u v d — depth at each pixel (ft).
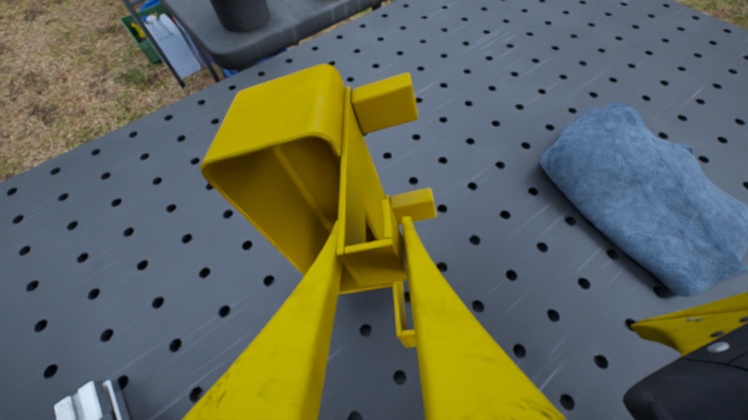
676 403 0.297
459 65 1.538
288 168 0.742
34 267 1.066
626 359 0.880
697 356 0.334
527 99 1.407
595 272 1.006
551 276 1.003
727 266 0.899
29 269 1.063
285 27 1.735
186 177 1.240
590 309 0.949
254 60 1.750
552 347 0.900
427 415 0.203
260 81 1.518
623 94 1.407
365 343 0.919
